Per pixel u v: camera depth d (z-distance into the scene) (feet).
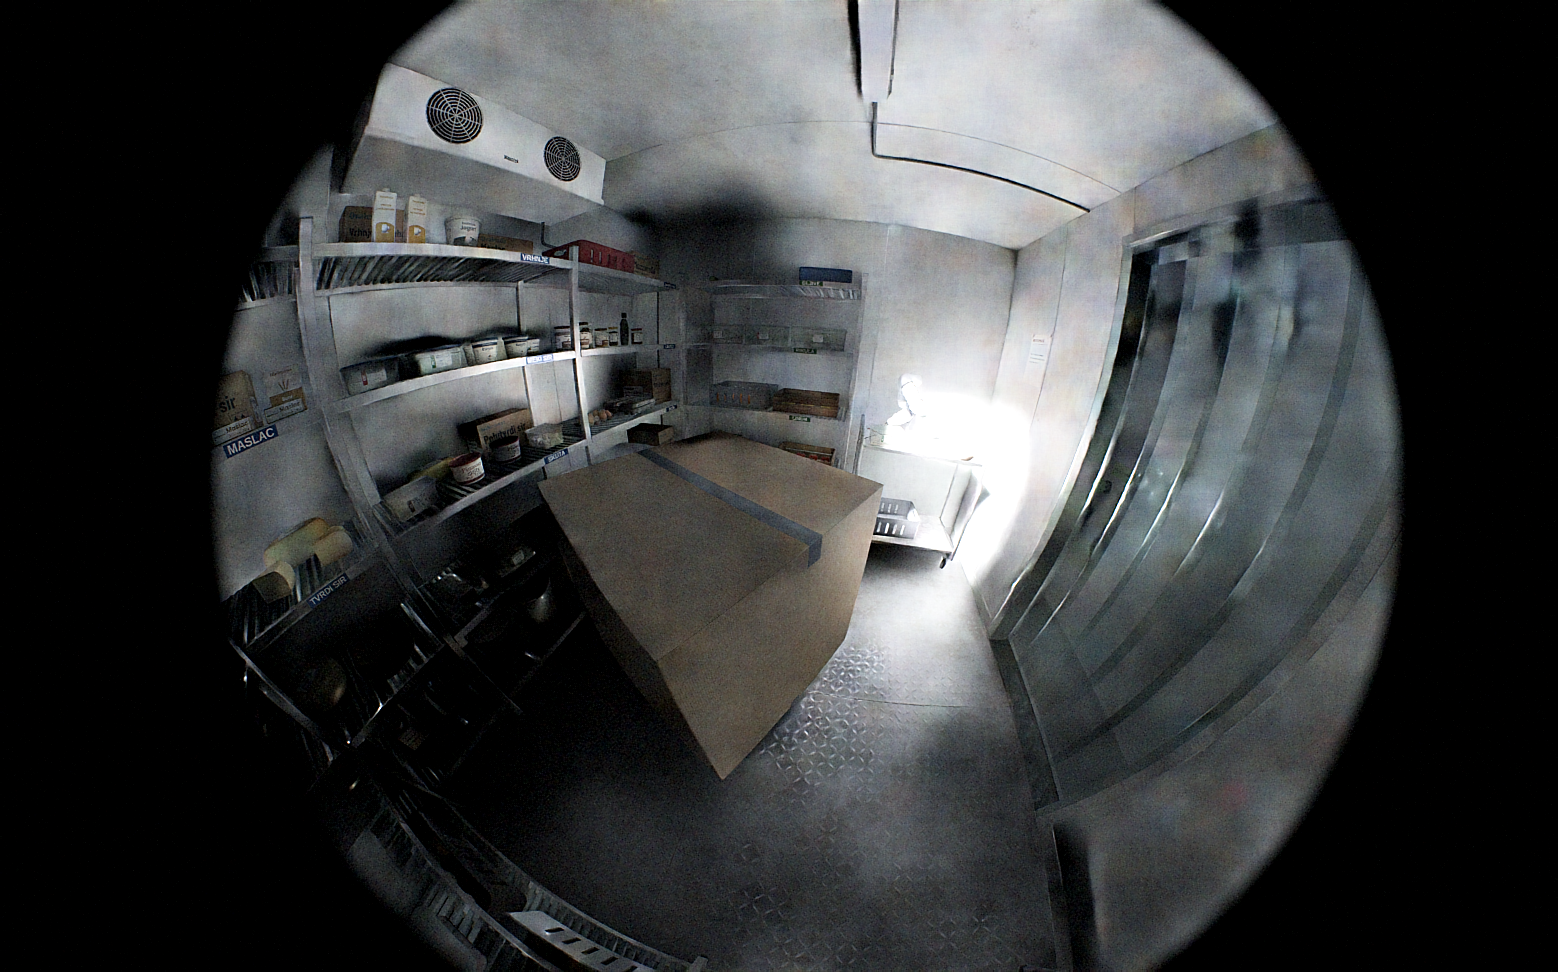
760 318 6.491
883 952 0.925
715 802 2.366
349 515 1.242
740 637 1.920
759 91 1.699
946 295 5.566
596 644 4.009
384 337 1.371
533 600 3.320
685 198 4.209
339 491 1.117
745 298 6.326
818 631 3.358
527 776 1.922
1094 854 1.010
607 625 2.278
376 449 1.553
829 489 3.278
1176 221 1.139
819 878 1.688
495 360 2.305
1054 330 3.843
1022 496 4.704
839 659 4.462
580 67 0.880
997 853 1.698
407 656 1.333
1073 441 3.428
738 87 1.617
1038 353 4.361
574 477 2.982
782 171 3.434
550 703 2.899
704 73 1.363
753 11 0.720
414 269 1.242
